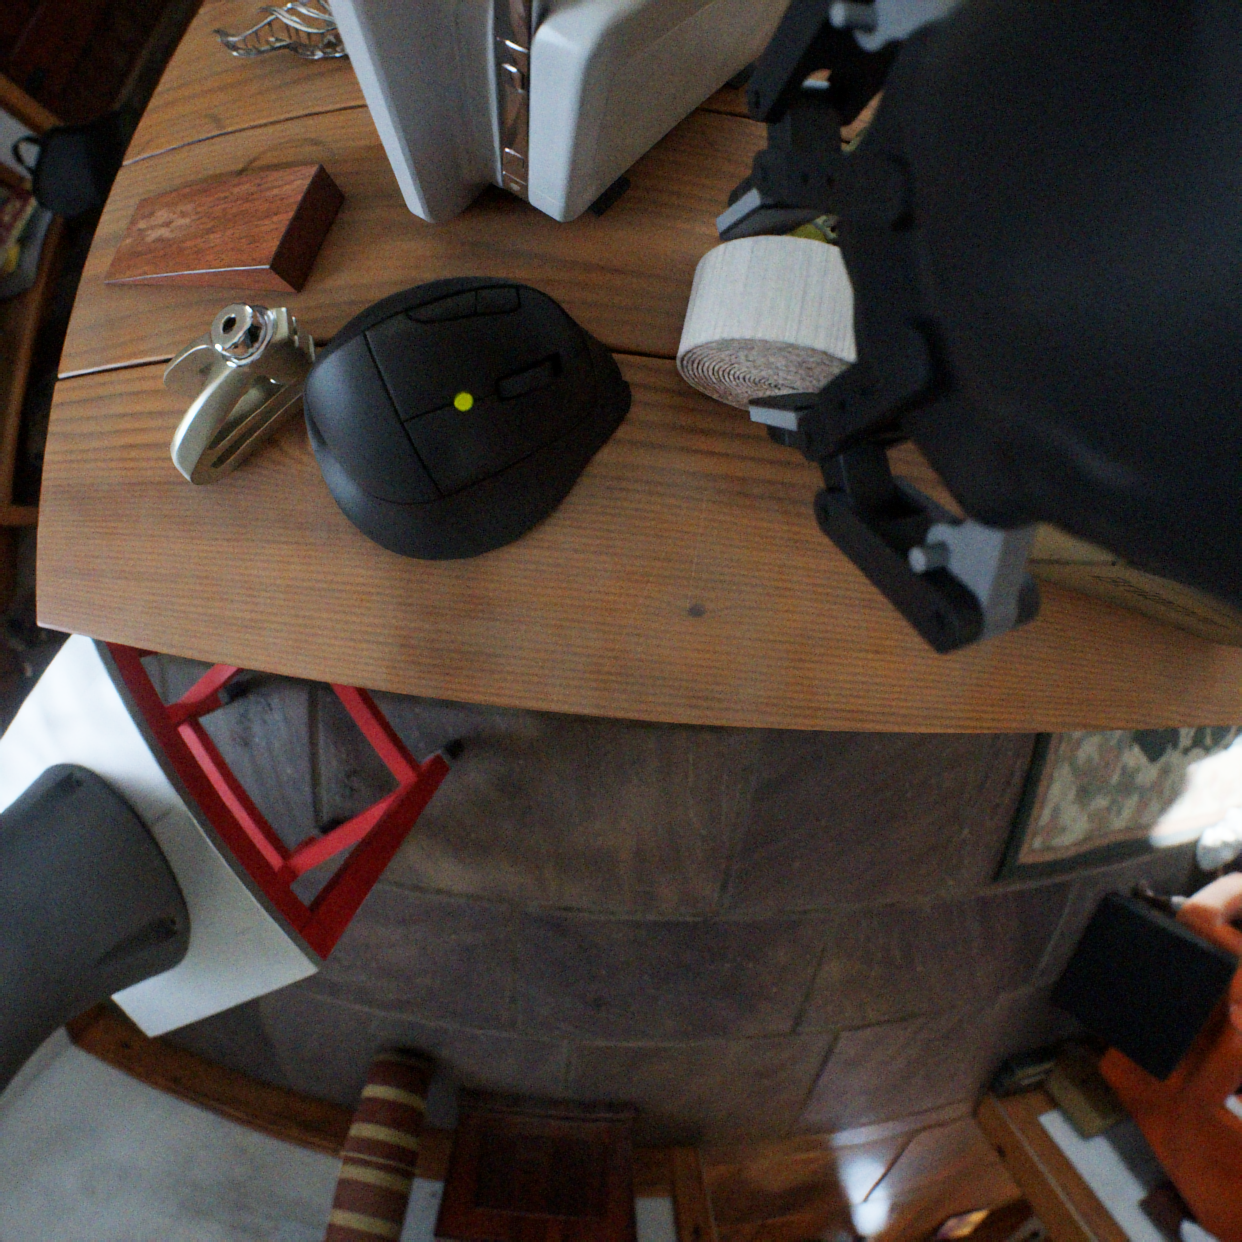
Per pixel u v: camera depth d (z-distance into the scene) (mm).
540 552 205
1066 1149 817
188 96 172
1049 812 1025
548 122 118
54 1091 690
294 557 202
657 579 207
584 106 108
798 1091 1102
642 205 192
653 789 996
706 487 204
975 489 73
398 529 185
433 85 108
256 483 199
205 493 198
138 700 361
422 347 132
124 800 348
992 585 82
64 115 636
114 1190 533
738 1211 1179
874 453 123
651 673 210
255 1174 764
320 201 172
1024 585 86
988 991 1093
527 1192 778
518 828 995
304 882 1001
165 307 188
